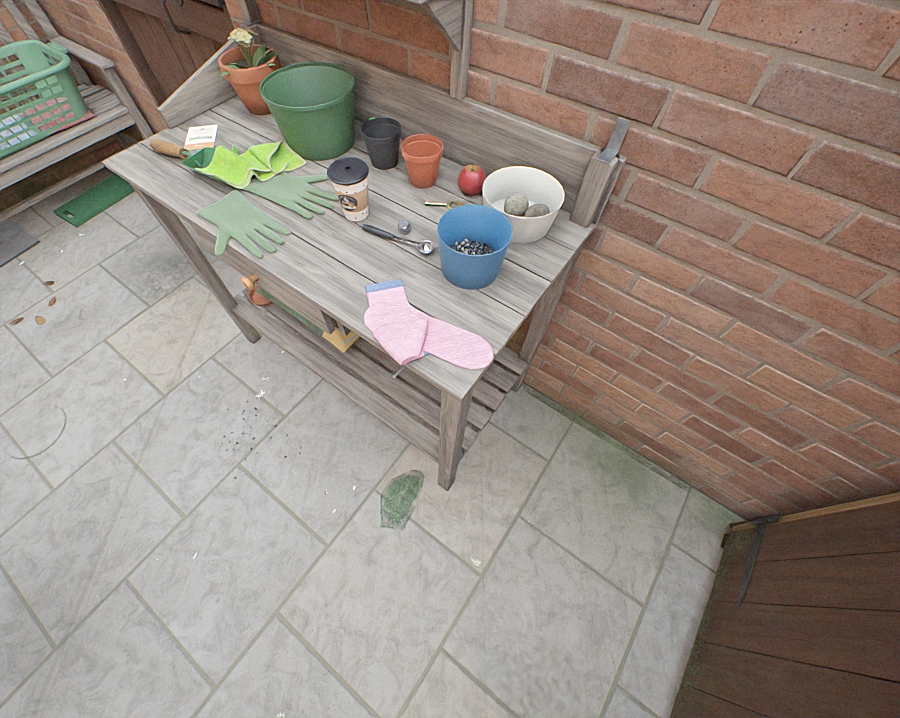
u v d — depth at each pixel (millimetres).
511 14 693
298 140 917
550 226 833
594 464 1431
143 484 1381
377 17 850
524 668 1126
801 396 878
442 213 868
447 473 1172
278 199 878
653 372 1116
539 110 785
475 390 1316
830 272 677
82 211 2088
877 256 619
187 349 1672
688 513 1346
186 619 1178
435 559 1268
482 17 725
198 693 1088
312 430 1489
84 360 1639
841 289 684
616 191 809
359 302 736
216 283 1366
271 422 1505
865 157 548
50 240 2010
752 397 963
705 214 735
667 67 614
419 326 683
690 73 603
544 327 1178
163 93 1817
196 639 1153
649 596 1221
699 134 651
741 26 533
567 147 772
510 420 1517
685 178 711
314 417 1516
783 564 967
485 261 680
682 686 1039
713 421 1105
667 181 736
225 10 1118
